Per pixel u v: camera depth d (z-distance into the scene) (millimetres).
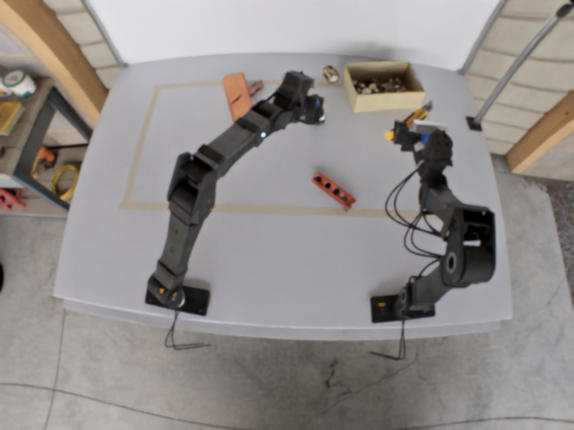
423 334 809
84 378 1558
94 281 872
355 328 822
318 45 1119
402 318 776
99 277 876
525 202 1902
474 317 813
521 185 1948
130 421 1479
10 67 1194
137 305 848
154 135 1045
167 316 839
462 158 993
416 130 712
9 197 1619
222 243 909
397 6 897
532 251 1777
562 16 582
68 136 1798
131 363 1606
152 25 1000
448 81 1118
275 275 875
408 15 925
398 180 966
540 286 1692
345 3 917
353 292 855
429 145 673
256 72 1130
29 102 1197
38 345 1619
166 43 1098
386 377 1569
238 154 626
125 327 1680
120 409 1502
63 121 1633
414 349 1616
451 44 1012
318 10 957
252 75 1125
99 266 888
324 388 1562
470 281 478
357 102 997
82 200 968
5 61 1163
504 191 1933
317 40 1095
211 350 1643
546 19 1018
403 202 941
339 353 1627
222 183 973
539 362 1526
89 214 949
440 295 639
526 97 1427
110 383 1556
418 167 695
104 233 925
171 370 1599
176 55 1167
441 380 1541
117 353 1624
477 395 1488
